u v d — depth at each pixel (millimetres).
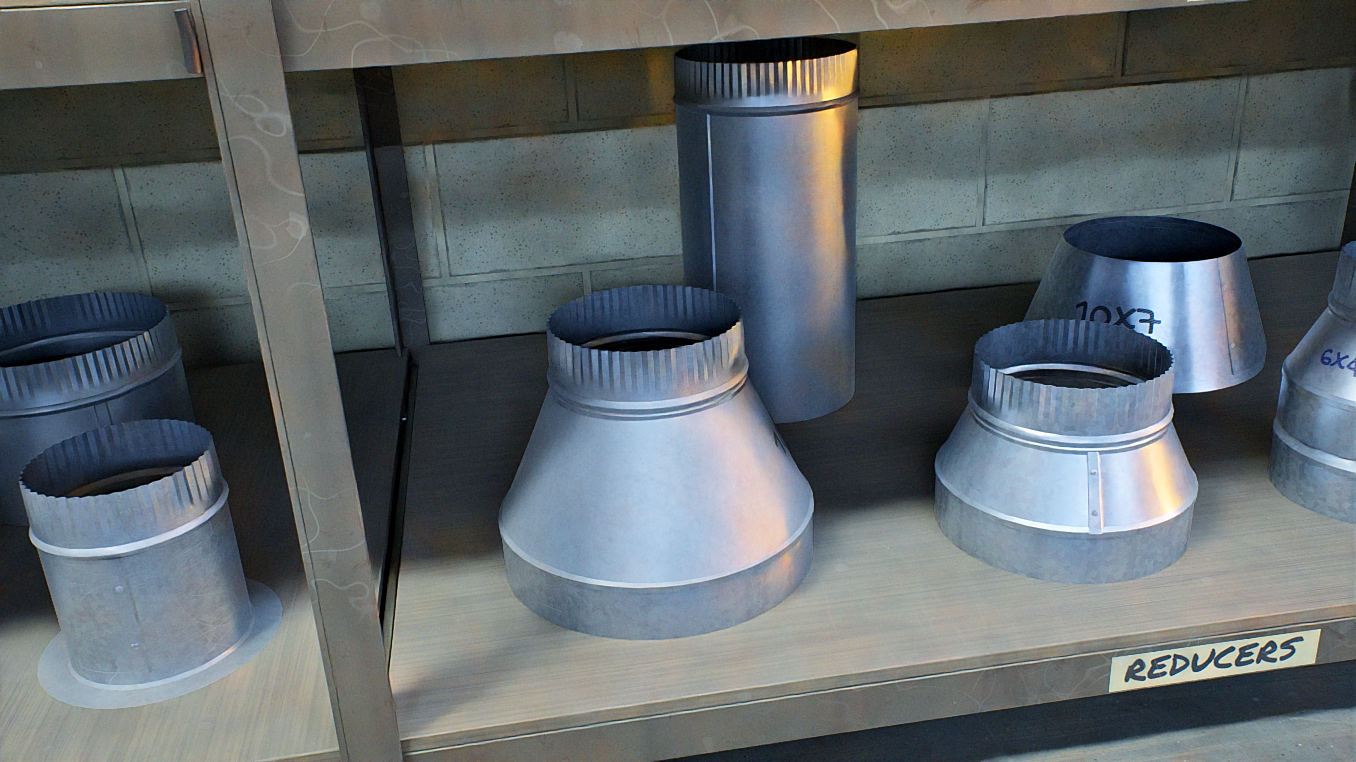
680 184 1186
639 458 861
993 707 862
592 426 872
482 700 822
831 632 875
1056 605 894
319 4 611
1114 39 1518
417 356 1466
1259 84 1574
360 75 1322
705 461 869
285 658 879
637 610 867
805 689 830
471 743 801
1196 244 1357
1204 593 900
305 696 837
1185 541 948
